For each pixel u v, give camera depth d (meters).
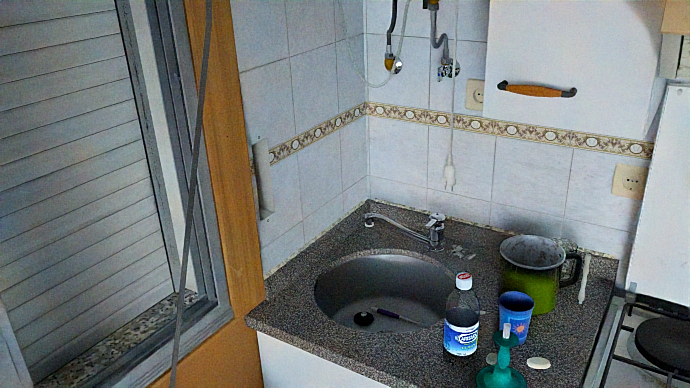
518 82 1.068
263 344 1.446
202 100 0.998
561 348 1.244
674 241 1.319
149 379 1.159
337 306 1.637
